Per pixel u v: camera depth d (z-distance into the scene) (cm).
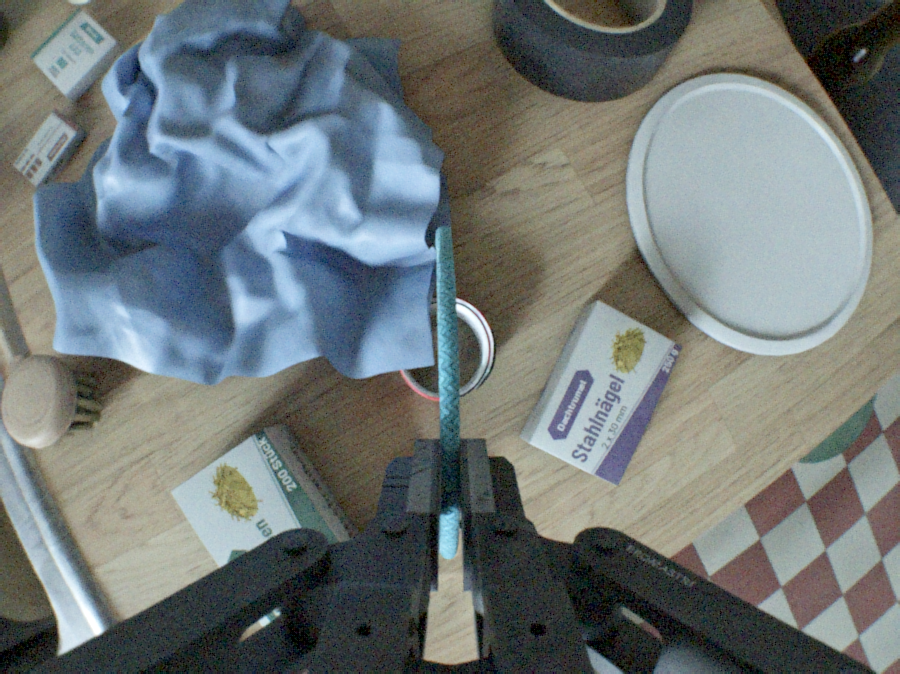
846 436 75.0
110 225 23.8
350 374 25.1
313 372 27.3
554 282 28.3
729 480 27.6
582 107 29.3
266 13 22.8
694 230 28.5
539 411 25.7
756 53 30.4
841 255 28.8
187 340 24.9
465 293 28.0
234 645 7.3
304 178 24.2
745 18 30.7
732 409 28.0
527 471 27.3
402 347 24.3
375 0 29.6
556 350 27.9
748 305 28.2
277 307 26.5
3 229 27.3
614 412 24.7
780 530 117.8
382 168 24.5
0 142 27.9
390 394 27.4
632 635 9.0
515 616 6.8
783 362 28.4
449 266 15.0
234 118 22.0
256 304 26.4
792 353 27.9
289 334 24.1
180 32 21.1
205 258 27.2
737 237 28.5
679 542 27.2
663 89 29.7
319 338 23.4
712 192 28.7
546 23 24.6
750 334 27.9
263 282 26.6
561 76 27.3
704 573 116.2
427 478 11.6
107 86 24.9
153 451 26.6
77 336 22.3
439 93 29.1
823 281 28.6
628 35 24.8
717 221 28.6
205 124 22.2
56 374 22.7
